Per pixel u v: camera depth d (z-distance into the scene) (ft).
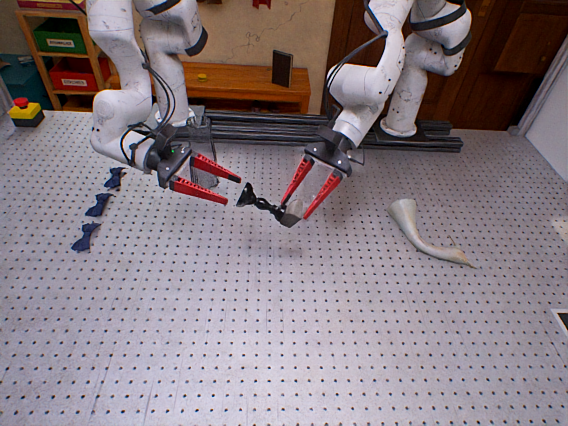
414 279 2.925
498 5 7.780
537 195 3.808
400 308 2.725
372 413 2.194
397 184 3.775
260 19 7.816
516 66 8.156
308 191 3.598
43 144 3.836
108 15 2.345
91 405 2.118
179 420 2.095
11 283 2.646
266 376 2.305
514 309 2.789
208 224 3.192
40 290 2.622
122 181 3.511
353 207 3.479
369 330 2.580
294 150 4.077
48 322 2.456
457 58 3.421
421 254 3.118
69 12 6.823
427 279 2.934
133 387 2.204
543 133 4.347
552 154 4.203
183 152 2.734
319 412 2.177
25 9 6.741
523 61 8.083
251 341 2.462
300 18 7.828
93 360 2.300
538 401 2.312
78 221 3.112
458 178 3.921
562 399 2.332
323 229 3.246
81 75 7.586
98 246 2.938
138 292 2.667
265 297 2.711
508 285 2.948
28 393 2.140
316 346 2.469
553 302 2.861
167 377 2.259
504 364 2.471
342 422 2.147
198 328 2.501
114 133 2.568
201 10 7.658
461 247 3.209
